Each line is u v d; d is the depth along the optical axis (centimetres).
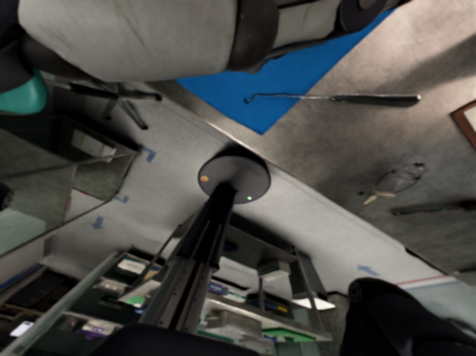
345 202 28.2
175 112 101.1
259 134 22.5
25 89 48.3
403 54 15.8
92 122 112.4
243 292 252.0
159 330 18.9
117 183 129.5
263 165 91.6
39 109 54.8
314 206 136.0
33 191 88.0
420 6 13.9
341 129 20.8
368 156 22.6
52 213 99.8
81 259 276.7
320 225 149.8
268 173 93.9
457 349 13.6
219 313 86.3
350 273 197.0
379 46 15.7
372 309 21.2
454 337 14.7
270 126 21.6
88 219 192.9
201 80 19.2
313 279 153.0
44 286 314.8
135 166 132.6
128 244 220.7
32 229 181.1
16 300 283.7
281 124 21.3
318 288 145.3
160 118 104.7
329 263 188.7
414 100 17.6
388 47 15.6
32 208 99.0
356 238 155.1
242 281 251.7
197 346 18.8
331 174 25.1
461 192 24.3
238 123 21.9
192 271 42.8
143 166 131.6
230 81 19.0
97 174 125.9
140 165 131.3
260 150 24.0
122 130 113.5
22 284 284.7
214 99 20.4
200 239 53.3
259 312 86.2
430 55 15.6
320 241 164.8
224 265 224.9
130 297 92.8
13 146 69.4
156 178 138.1
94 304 180.1
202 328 217.1
